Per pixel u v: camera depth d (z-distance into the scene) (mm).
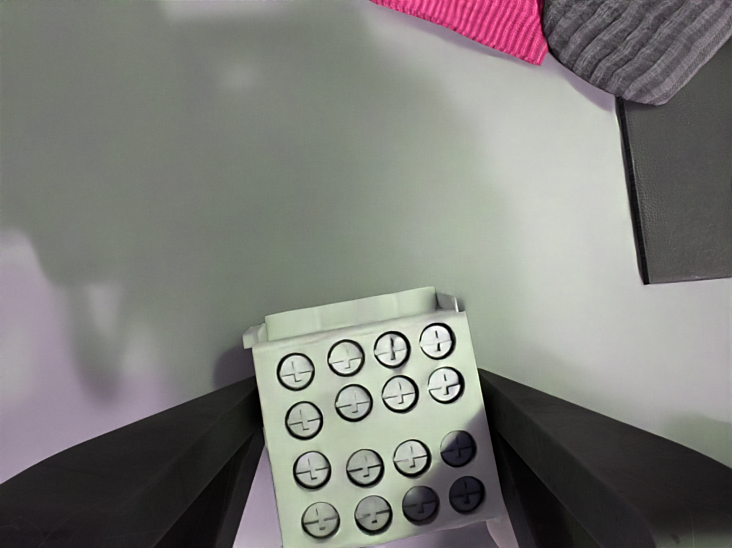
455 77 190
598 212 187
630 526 71
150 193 179
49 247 175
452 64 191
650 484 77
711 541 66
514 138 189
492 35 188
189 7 187
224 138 183
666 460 84
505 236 185
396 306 147
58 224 176
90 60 183
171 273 176
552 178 188
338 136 185
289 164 183
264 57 187
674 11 182
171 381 172
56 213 176
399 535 119
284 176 182
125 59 184
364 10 191
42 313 173
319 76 187
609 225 187
